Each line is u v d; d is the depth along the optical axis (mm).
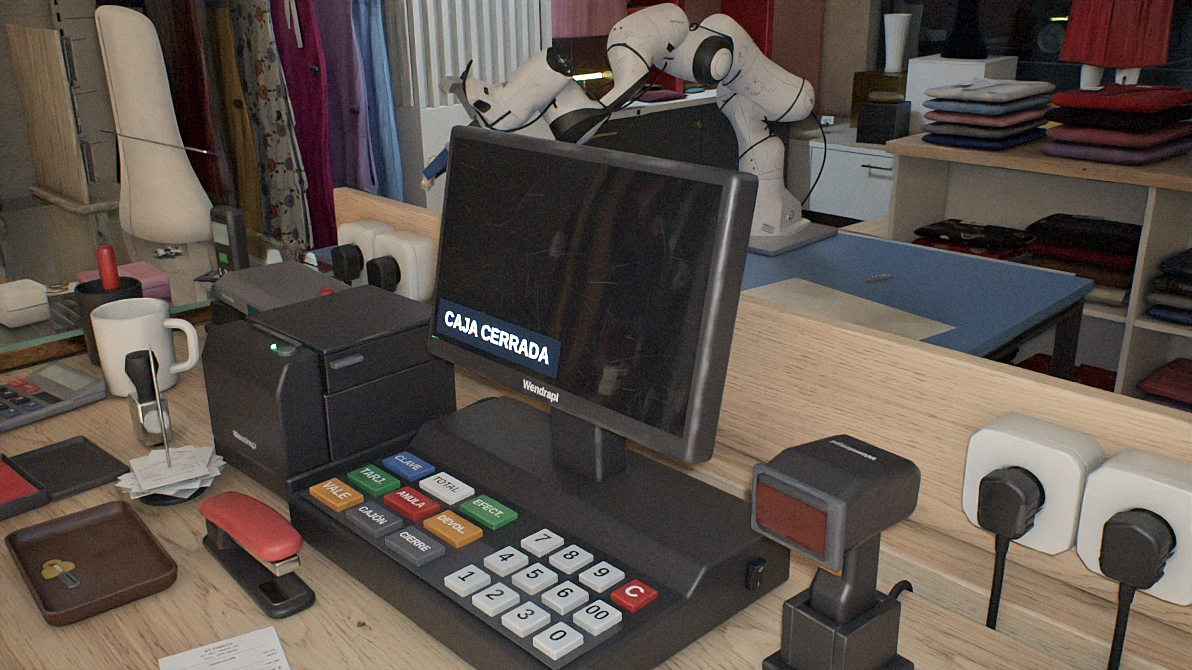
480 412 970
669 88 4989
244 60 3494
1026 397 789
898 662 699
